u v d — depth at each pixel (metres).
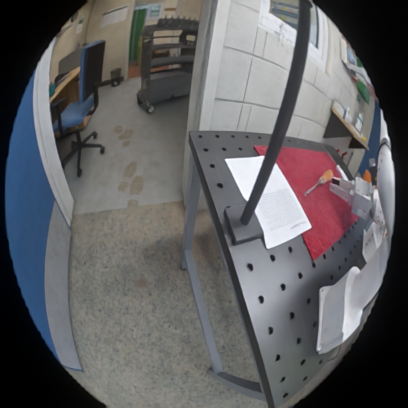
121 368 0.525
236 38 0.530
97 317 0.675
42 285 0.390
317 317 0.206
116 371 0.498
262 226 0.308
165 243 1.046
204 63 0.616
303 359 0.157
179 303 0.845
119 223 1.067
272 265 0.272
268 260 0.277
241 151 0.451
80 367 0.361
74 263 0.817
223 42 0.534
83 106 1.074
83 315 0.644
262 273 0.262
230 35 0.518
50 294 0.447
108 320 0.689
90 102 1.127
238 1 0.388
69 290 0.697
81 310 0.658
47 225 0.586
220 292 0.912
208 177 0.374
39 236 0.475
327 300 0.209
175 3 3.182
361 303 0.103
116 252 0.947
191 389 0.531
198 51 0.668
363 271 0.136
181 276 0.940
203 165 0.394
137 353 0.620
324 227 0.334
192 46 1.698
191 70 2.014
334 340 0.125
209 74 0.626
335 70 0.619
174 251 1.025
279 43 0.547
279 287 0.248
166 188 1.302
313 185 0.422
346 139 1.160
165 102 2.199
